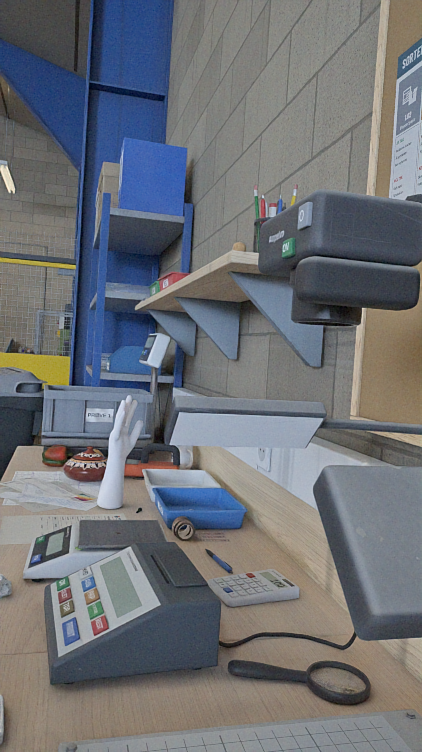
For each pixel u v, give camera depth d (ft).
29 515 4.770
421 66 2.893
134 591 2.725
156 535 3.792
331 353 3.924
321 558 3.674
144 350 7.757
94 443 6.977
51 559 3.474
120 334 12.270
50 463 6.672
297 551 4.043
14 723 2.174
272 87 5.464
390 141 3.151
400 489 0.827
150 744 2.016
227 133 7.022
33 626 2.921
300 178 4.649
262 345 5.318
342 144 3.946
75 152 27.309
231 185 6.703
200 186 8.372
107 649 2.438
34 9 22.977
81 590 2.928
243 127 6.352
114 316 12.223
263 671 2.557
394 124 3.105
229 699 2.411
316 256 1.259
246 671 2.558
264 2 5.865
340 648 2.877
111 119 12.036
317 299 1.259
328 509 0.807
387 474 0.842
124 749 1.983
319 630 3.079
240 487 5.392
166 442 2.107
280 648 2.861
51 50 25.737
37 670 2.532
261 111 5.753
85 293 12.059
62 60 26.290
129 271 12.258
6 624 2.924
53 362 18.302
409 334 2.869
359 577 0.719
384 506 0.798
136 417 7.175
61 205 37.014
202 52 8.780
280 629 3.061
